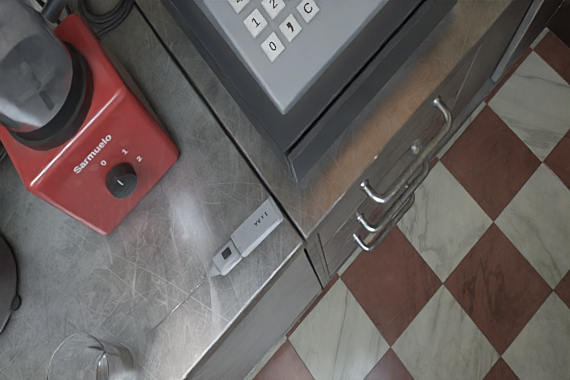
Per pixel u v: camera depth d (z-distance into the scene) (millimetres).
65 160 497
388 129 602
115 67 520
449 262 1433
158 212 620
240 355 924
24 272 626
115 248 616
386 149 609
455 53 615
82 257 619
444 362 1366
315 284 1116
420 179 972
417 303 1417
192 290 587
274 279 592
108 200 578
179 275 594
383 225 961
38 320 606
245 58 521
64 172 505
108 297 600
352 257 1479
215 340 568
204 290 585
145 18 732
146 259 606
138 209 625
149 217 620
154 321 584
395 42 540
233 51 553
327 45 525
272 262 581
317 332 1438
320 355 1420
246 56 521
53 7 437
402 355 1387
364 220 967
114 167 549
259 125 560
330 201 590
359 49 536
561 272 1380
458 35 620
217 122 640
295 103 530
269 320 921
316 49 524
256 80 536
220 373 876
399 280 1441
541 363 1329
